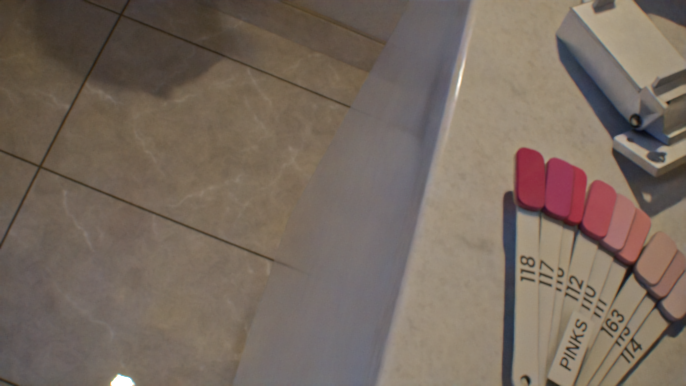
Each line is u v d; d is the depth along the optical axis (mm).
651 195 446
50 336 1217
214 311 1306
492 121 438
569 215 407
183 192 1381
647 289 410
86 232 1305
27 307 1227
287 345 812
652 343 401
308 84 1543
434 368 368
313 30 1543
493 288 394
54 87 1401
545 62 468
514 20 475
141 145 1398
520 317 375
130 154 1385
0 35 1395
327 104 1535
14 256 1255
